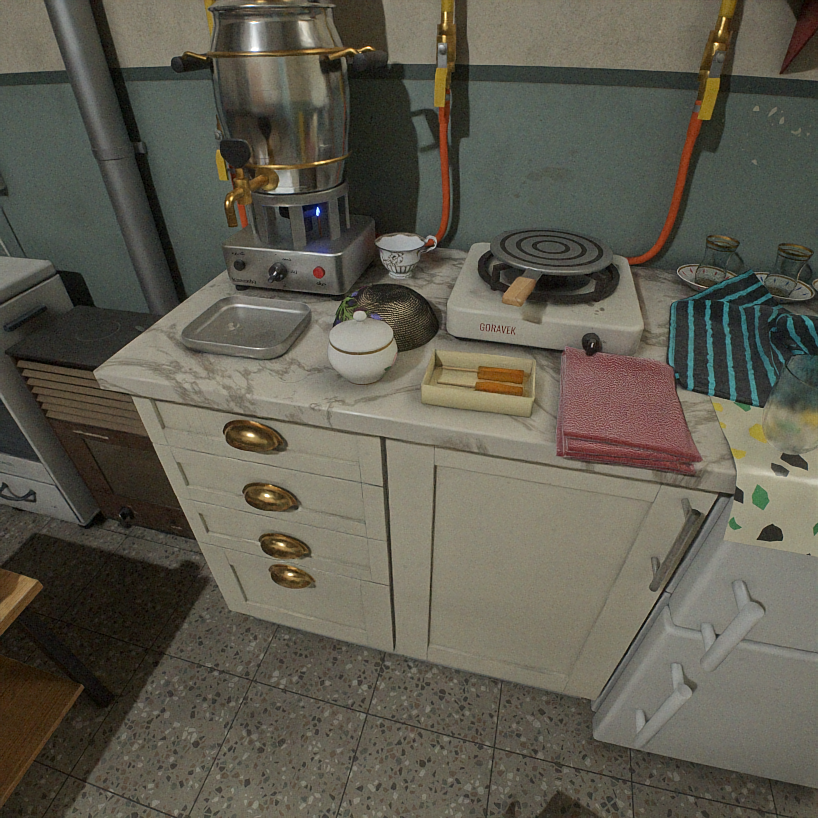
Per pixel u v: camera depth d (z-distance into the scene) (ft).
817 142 2.574
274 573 3.223
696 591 2.213
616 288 2.488
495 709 3.762
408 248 3.127
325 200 2.634
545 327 2.268
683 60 2.515
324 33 2.214
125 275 4.348
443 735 3.623
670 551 2.079
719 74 2.325
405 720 3.706
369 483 2.495
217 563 3.448
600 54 2.592
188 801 3.286
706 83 2.350
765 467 1.756
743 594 2.031
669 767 3.424
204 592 4.555
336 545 2.969
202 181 3.617
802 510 1.698
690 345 2.410
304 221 2.871
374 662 4.054
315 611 3.582
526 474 2.192
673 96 2.623
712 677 2.600
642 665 2.724
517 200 3.169
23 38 3.257
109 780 3.370
